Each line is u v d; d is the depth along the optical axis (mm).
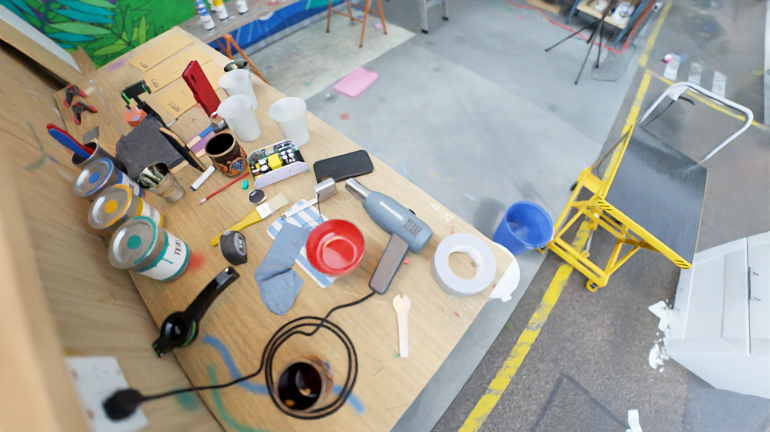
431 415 1156
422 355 490
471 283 511
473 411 1159
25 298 151
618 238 1434
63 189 554
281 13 2502
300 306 533
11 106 600
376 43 2598
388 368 480
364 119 2050
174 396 402
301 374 466
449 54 2513
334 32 2718
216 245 591
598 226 1618
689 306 1262
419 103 2144
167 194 608
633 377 1192
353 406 449
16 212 195
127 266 435
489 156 1880
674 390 1148
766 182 1827
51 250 389
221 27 1554
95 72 983
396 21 2846
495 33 2766
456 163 1845
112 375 290
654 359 1226
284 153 678
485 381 1221
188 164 706
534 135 1993
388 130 1993
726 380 1064
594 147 1952
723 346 986
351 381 469
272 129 767
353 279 560
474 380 1224
